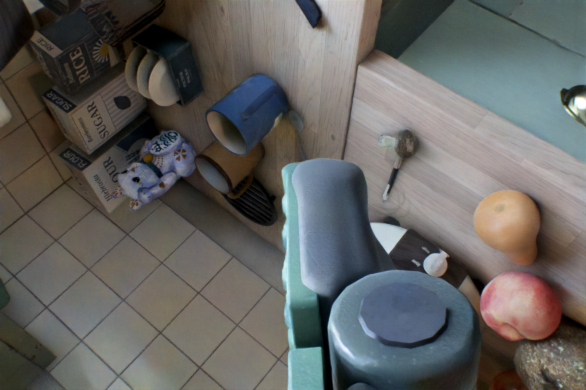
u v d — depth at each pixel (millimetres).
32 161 1166
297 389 51
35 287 1142
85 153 1109
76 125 1005
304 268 65
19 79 1027
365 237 71
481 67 656
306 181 81
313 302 61
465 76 648
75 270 1165
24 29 568
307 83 718
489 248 704
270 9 665
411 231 742
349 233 71
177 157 1097
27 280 1150
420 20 785
